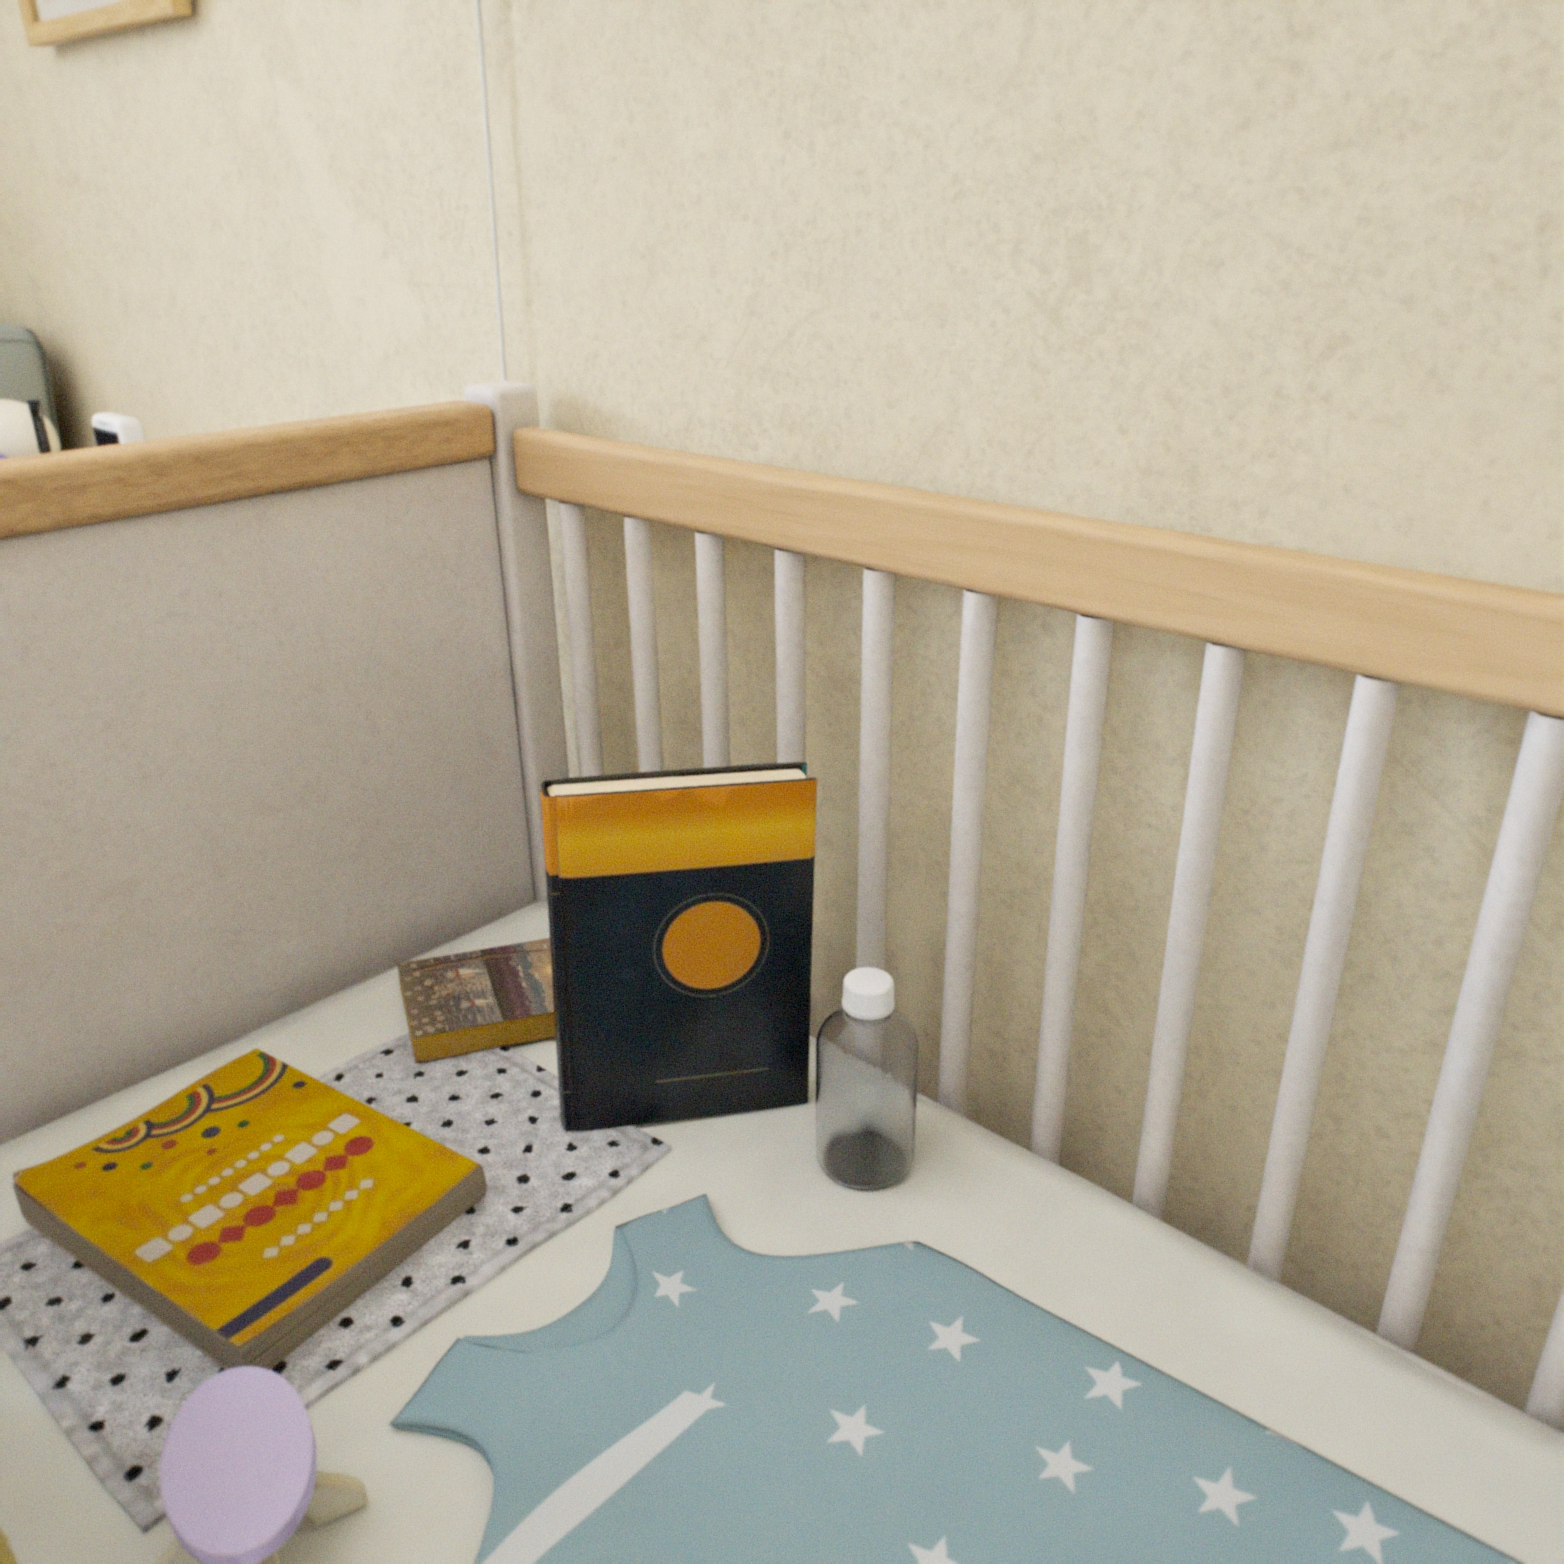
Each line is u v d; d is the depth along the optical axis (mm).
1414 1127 713
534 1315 701
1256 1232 746
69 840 842
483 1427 626
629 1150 816
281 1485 546
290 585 906
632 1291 711
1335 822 634
